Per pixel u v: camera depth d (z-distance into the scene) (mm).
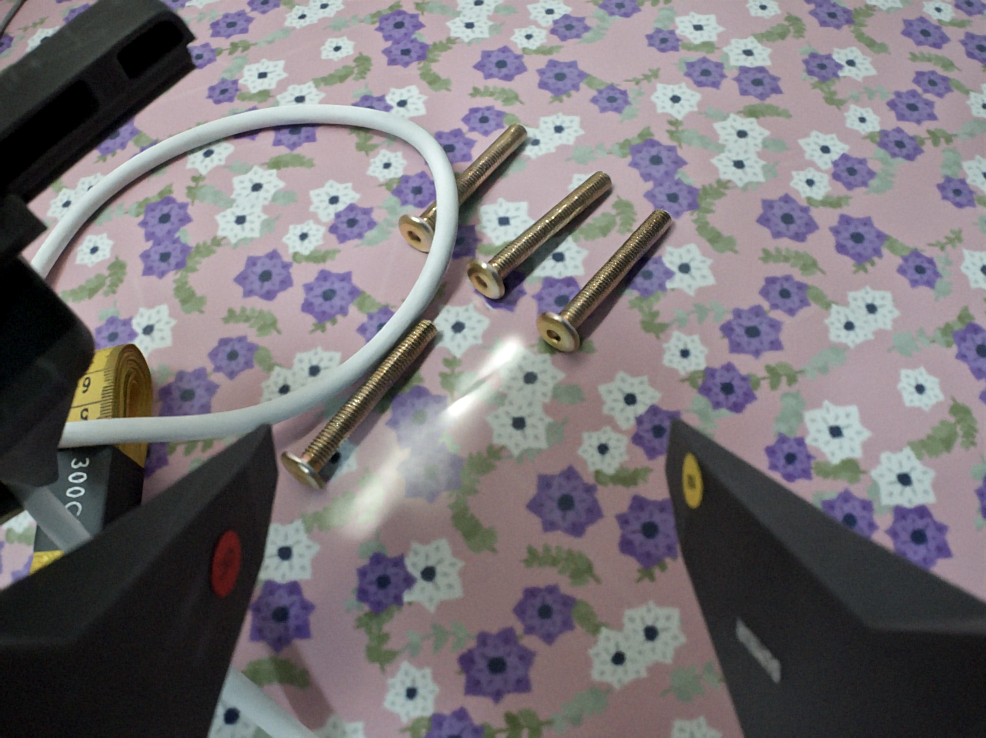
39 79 110
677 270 256
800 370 236
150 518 93
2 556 222
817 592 81
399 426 235
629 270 252
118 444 219
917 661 64
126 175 283
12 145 115
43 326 118
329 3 331
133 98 124
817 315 245
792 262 255
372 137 291
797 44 304
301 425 237
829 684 79
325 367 246
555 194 273
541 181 276
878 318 243
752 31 308
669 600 207
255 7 334
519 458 228
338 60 313
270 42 321
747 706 99
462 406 237
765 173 273
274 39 322
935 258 253
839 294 248
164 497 98
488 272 242
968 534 209
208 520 98
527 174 278
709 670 198
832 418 228
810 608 82
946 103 286
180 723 92
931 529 211
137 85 122
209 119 302
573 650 202
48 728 66
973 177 268
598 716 194
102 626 75
